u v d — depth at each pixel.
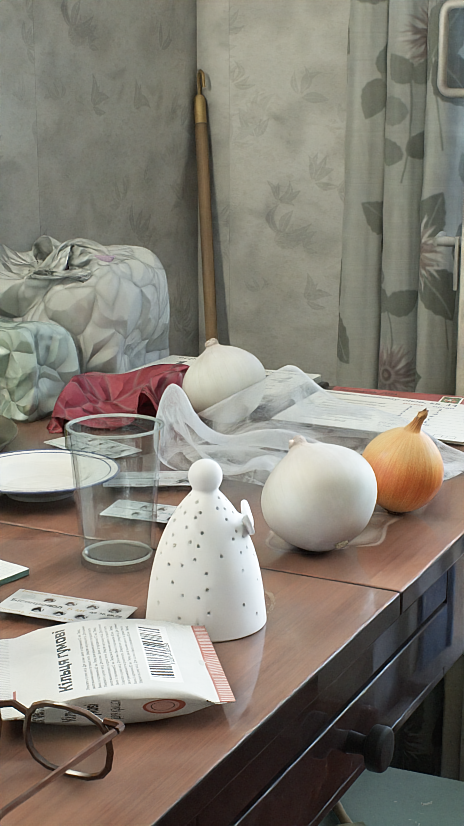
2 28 1.770
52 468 1.207
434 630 1.145
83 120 1.962
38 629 0.822
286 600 0.921
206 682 0.760
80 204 1.979
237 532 0.859
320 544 0.999
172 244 2.236
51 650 0.791
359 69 1.935
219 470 0.860
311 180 2.194
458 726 1.689
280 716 0.765
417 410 1.443
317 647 0.842
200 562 0.846
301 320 2.255
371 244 1.995
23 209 1.854
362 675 0.999
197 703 0.737
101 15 1.976
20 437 1.361
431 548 1.026
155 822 0.642
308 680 0.799
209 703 0.737
